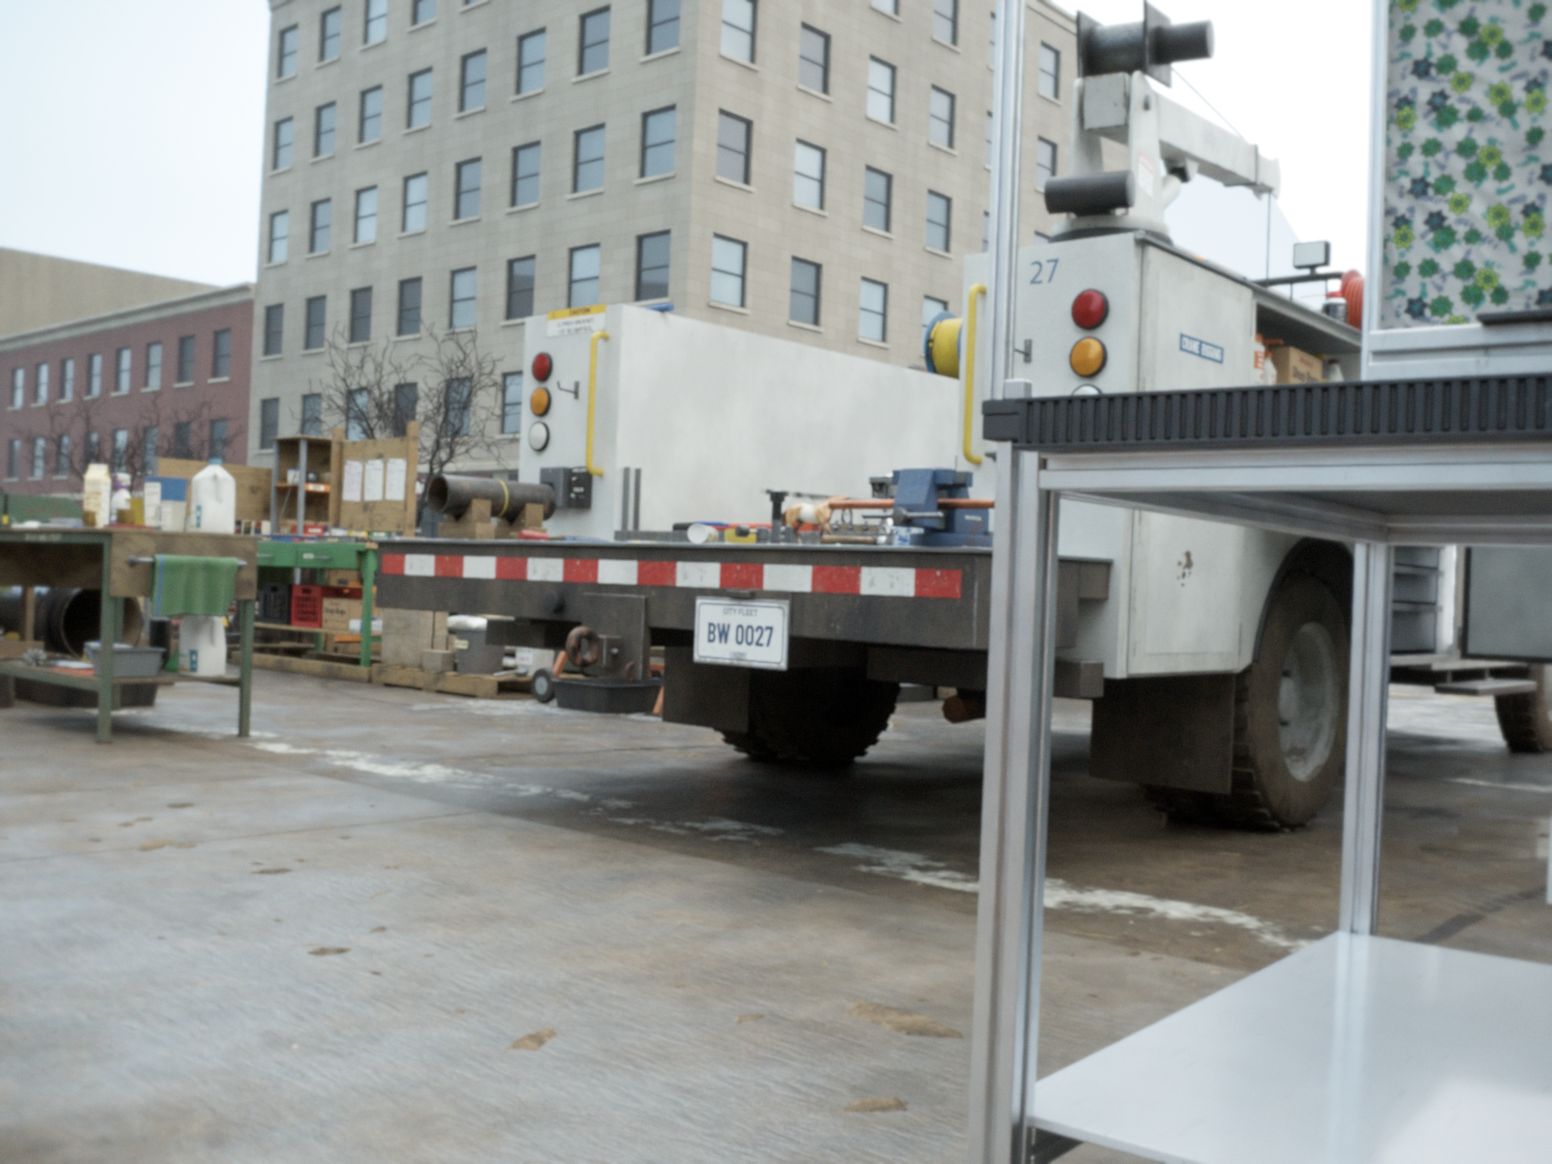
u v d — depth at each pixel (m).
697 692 5.554
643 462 4.913
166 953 2.611
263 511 12.060
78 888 3.089
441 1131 1.837
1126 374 3.610
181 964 2.544
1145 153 3.992
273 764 5.178
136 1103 1.875
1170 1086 1.411
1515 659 5.514
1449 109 2.107
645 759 5.787
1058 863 3.876
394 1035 2.212
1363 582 2.111
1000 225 1.312
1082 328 3.679
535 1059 2.132
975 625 3.191
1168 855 4.055
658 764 5.646
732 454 5.234
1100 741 4.433
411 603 4.560
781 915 3.141
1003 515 1.309
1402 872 3.907
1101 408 1.208
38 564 6.509
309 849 3.647
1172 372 3.730
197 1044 2.122
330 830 3.915
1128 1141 1.266
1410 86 2.145
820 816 4.523
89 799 4.242
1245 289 4.049
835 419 5.658
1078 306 3.680
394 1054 2.124
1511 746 7.423
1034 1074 1.319
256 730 6.217
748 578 3.626
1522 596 5.505
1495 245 2.078
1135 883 3.638
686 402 5.055
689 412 5.067
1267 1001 1.727
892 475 3.302
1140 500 1.451
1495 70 2.079
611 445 4.839
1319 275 6.020
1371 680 2.100
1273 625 4.369
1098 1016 2.464
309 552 9.509
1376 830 2.102
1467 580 5.608
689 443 5.072
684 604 3.772
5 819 3.853
